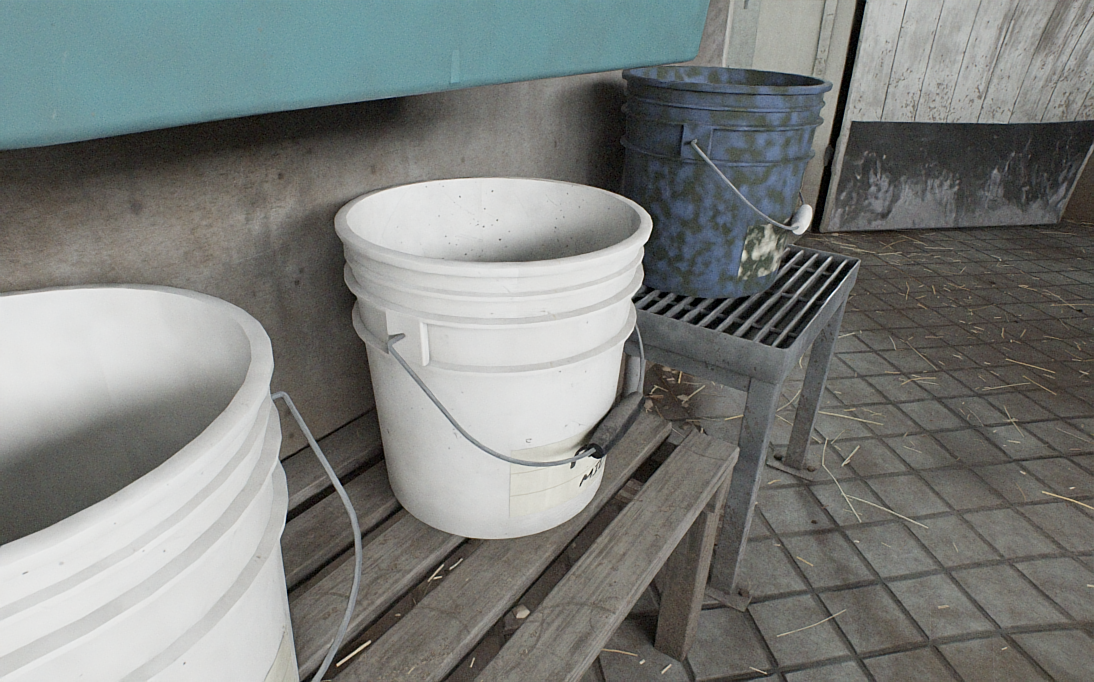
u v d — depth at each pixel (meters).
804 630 0.855
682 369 0.815
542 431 0.523
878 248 2.260
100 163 0.458
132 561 0.234
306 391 0.675
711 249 0.824
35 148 0.424
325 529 0.580
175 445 0.432
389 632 0.487
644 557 0.559
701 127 0.751
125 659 0.251
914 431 1.270
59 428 0.414
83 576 0.223
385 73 0.257
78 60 0.170
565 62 0.353
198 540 0.267
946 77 2.181
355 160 0.644
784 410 1.329
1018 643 0.838
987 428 1.283
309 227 0.622
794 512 1.059
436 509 0.570
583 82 0.932
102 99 0.178
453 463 0.535
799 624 0.863
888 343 1.609
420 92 0.279
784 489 1.109
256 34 0.208
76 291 0.387
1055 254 2.266
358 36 0.240
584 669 0.477
